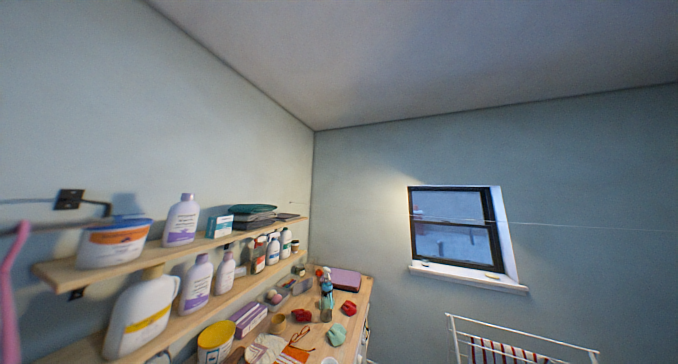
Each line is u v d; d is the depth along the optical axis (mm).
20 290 415
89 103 524
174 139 724
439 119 1528
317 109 1490
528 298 1089
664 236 944
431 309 1263
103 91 551
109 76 564
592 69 956
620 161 1064
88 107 522
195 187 791
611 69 953
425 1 636
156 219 657
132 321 455
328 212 1748
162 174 681
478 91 1182
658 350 877
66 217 477
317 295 1186
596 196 1071
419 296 1308
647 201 991
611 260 996
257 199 1144
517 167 1249
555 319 1028
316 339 833
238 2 653
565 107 1218
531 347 1041
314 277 1433
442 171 1430
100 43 550
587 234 1052
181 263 725
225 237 701
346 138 1854
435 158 1472
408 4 647
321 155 1931
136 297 468
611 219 1028
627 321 931
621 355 915
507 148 1296
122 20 599
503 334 1097
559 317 1024
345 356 750
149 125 651
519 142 1276
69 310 475
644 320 911
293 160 1583
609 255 1002
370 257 1502
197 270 626
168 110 710
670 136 1010
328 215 1741
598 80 1045
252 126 1135
